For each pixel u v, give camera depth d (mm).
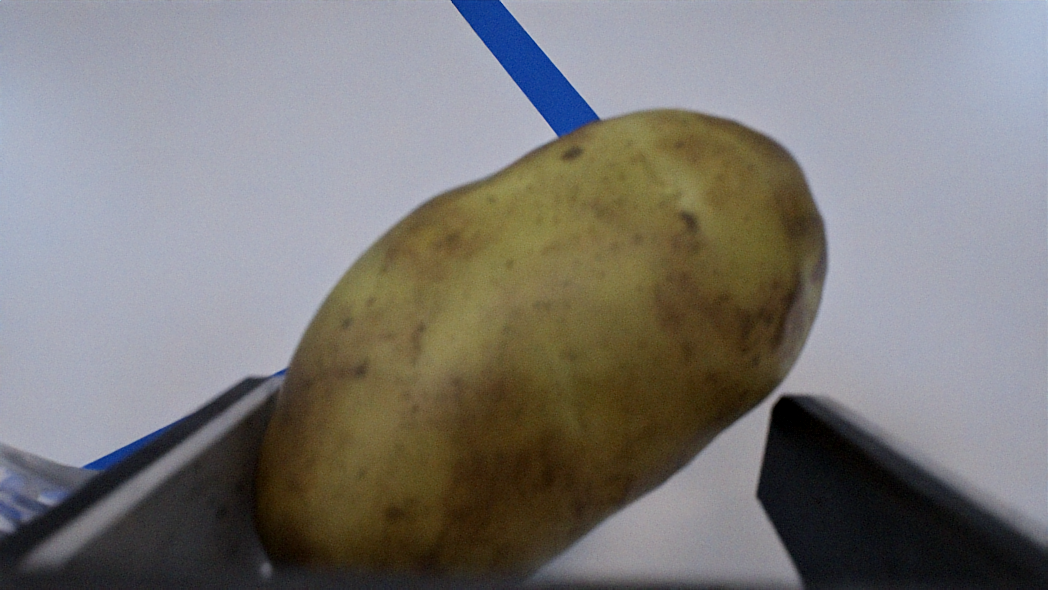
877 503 65
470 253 75
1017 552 50
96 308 229
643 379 76
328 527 65
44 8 309
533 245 76
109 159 263
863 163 267
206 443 66
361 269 79
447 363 69
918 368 222
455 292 72
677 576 188
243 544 76
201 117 275
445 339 70
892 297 235
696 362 77
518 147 269
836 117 280
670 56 298
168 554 59
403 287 73
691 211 80
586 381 75
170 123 273
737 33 306
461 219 79
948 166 267
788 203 83
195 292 233
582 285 74
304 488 67
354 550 65
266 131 272
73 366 218
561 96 284
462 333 70
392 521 65
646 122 89
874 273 240
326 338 73
